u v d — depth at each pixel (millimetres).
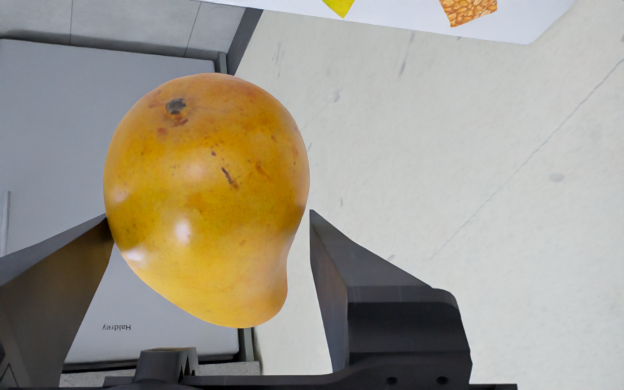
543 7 603
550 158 636
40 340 188
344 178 1083
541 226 645
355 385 156
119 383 157
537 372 645
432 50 841
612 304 561
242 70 1690
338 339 184
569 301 608
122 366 1440
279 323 1367
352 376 154
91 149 1553
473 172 752
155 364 144
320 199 1177
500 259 702
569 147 613
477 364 735
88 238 214
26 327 180
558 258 622
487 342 719
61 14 1605
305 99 1261
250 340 1510
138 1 1596
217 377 158
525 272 665
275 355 1385
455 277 779
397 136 920
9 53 1582
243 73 1681
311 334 1199
